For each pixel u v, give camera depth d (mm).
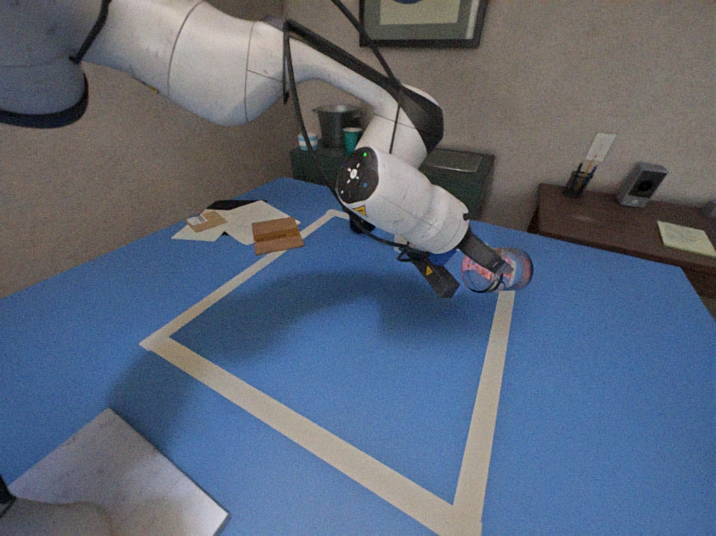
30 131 844
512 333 605
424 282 738
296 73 311
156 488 370
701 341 598
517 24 1146
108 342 571
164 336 584
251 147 1570
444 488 387
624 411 476
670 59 1022
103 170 1020
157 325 608
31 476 379
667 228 1023
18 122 275
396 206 313
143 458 397
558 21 1092
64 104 282
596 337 601
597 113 1184
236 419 455
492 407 476
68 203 961
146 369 524
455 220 366
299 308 655
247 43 284
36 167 874
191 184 1323
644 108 1117
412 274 764
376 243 888
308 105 1755
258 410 466
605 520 364
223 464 405
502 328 616
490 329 613
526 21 1130
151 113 1102
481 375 524
